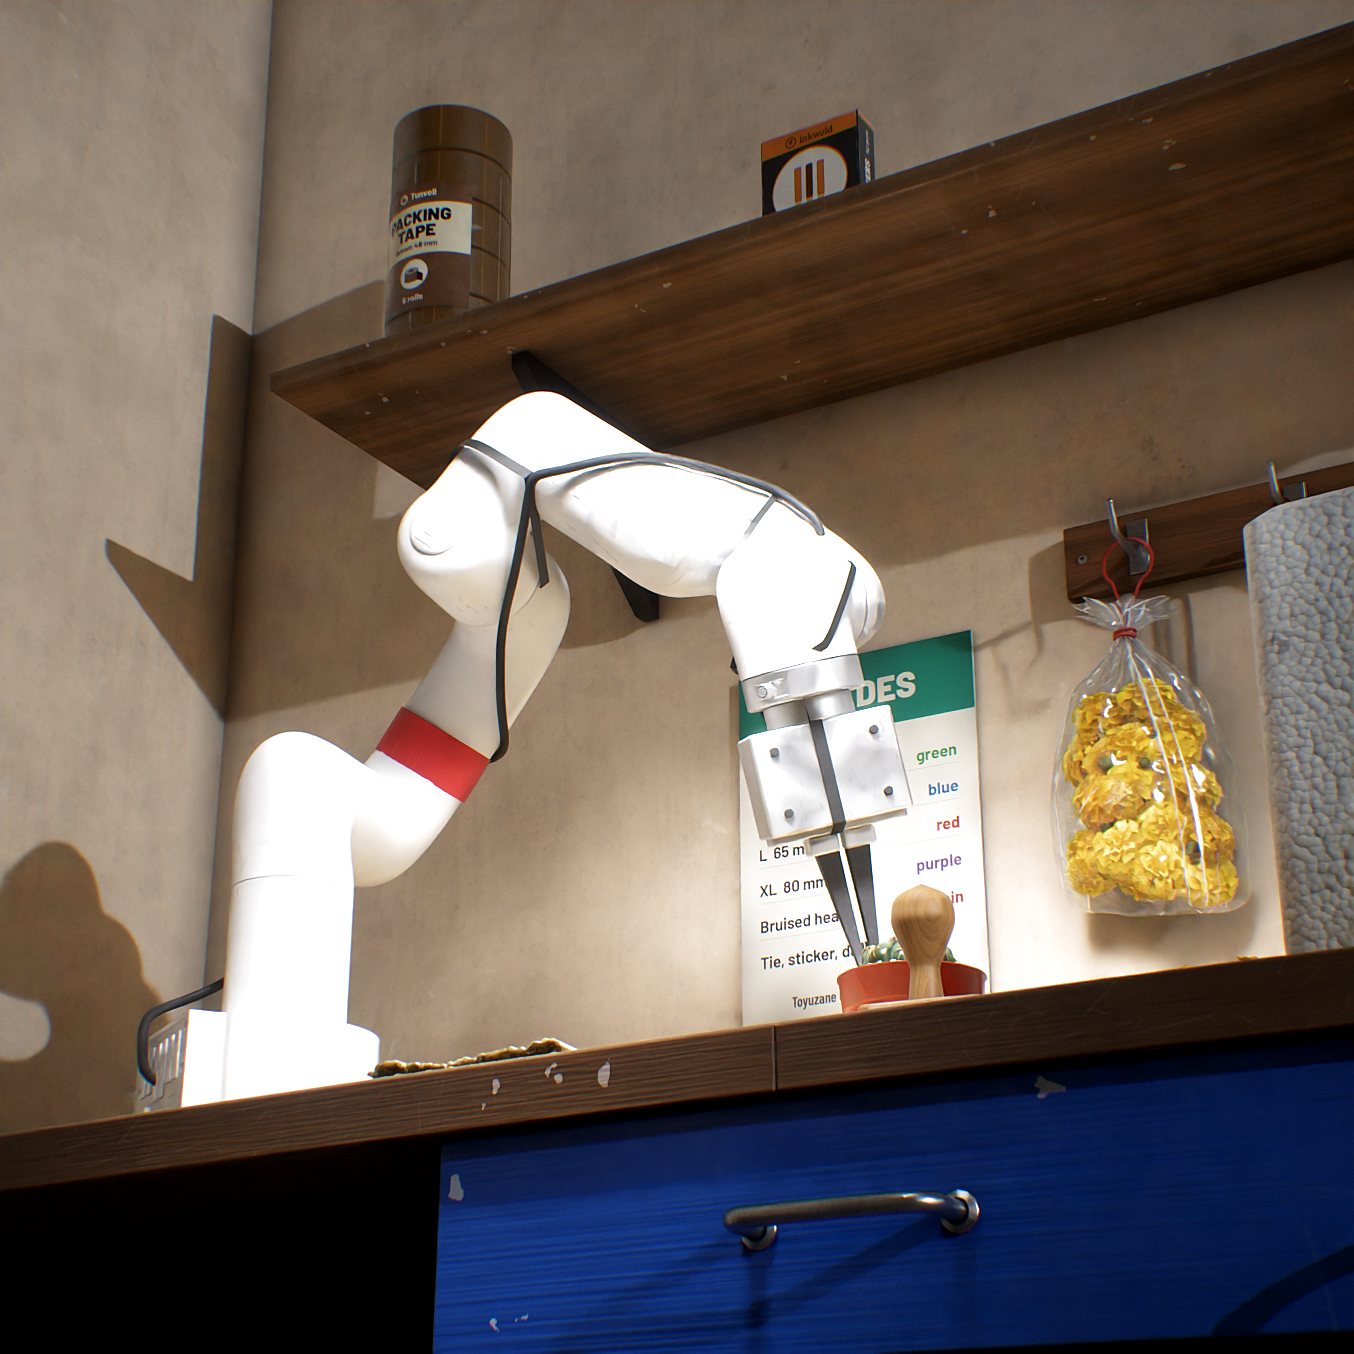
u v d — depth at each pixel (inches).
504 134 85.14
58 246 86.77
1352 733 43.52
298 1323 74.10
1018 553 74.16
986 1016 41.65
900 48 83.02
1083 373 75.02
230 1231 57.80
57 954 80.05
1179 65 76.85
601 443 62.40
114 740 84.30
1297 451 70.41
